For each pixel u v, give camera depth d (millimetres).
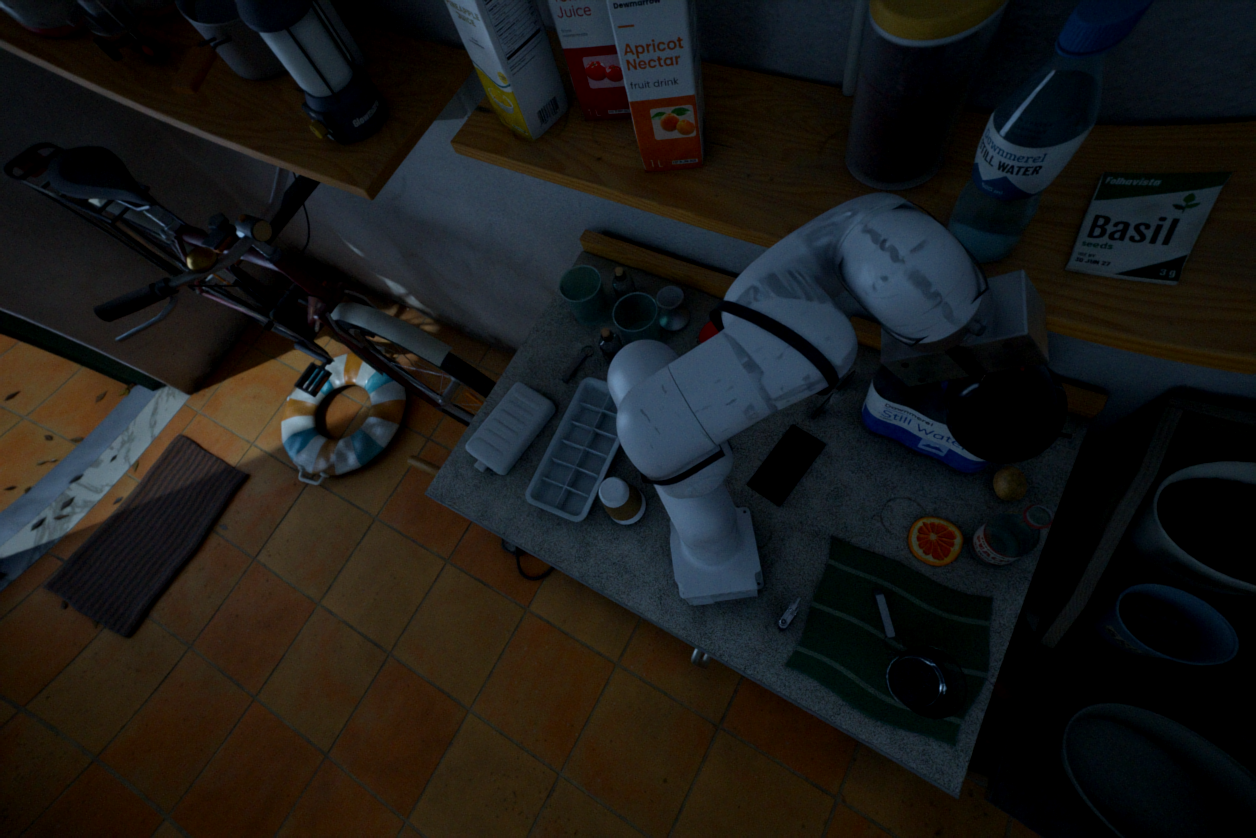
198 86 948
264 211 1290
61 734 2114
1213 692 867
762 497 1030
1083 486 1083
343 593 2101
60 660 2216
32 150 1816
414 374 2390
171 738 2030
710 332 1160
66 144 2019
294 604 2122
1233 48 586
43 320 2114
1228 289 557
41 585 2351
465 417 2003
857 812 1589
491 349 2363
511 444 1124
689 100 644
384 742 1887
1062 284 585
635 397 511
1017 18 604
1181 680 873
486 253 1683
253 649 2089
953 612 908
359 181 925
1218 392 887
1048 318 577
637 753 1737
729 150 727
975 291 480
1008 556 852
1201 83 606
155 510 2379
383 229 1915
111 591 2278
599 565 1041
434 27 1007
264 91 1053
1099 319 566
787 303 483
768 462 1046
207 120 1050
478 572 2033
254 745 1965
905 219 465
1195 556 873
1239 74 598
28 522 2469
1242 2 566
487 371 2328
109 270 2186
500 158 802
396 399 2303
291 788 1893
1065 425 979
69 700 2152
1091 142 635
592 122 790
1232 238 573
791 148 710
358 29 1068
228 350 2627
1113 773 846
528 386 1204
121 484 2465
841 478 1016
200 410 2537
